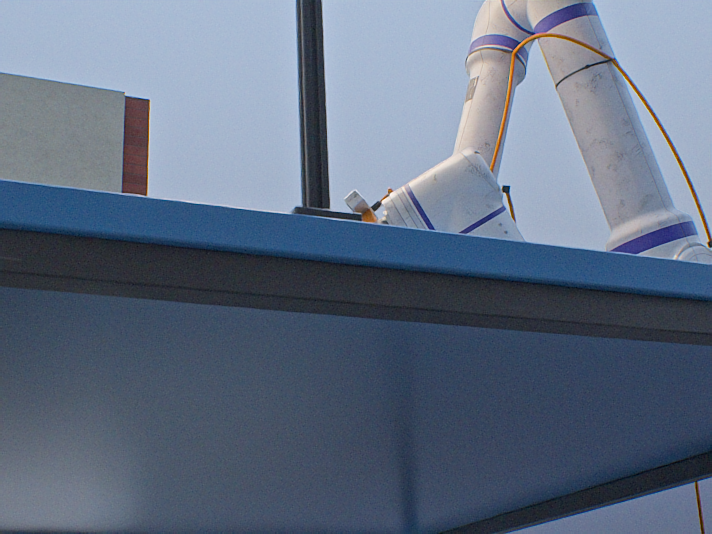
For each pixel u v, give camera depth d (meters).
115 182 7.929
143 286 0.854
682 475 1.908
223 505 2.130
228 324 1.067
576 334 1.031
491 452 1.745
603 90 1.928
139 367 1.194
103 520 2.259
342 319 1.069
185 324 1.061
